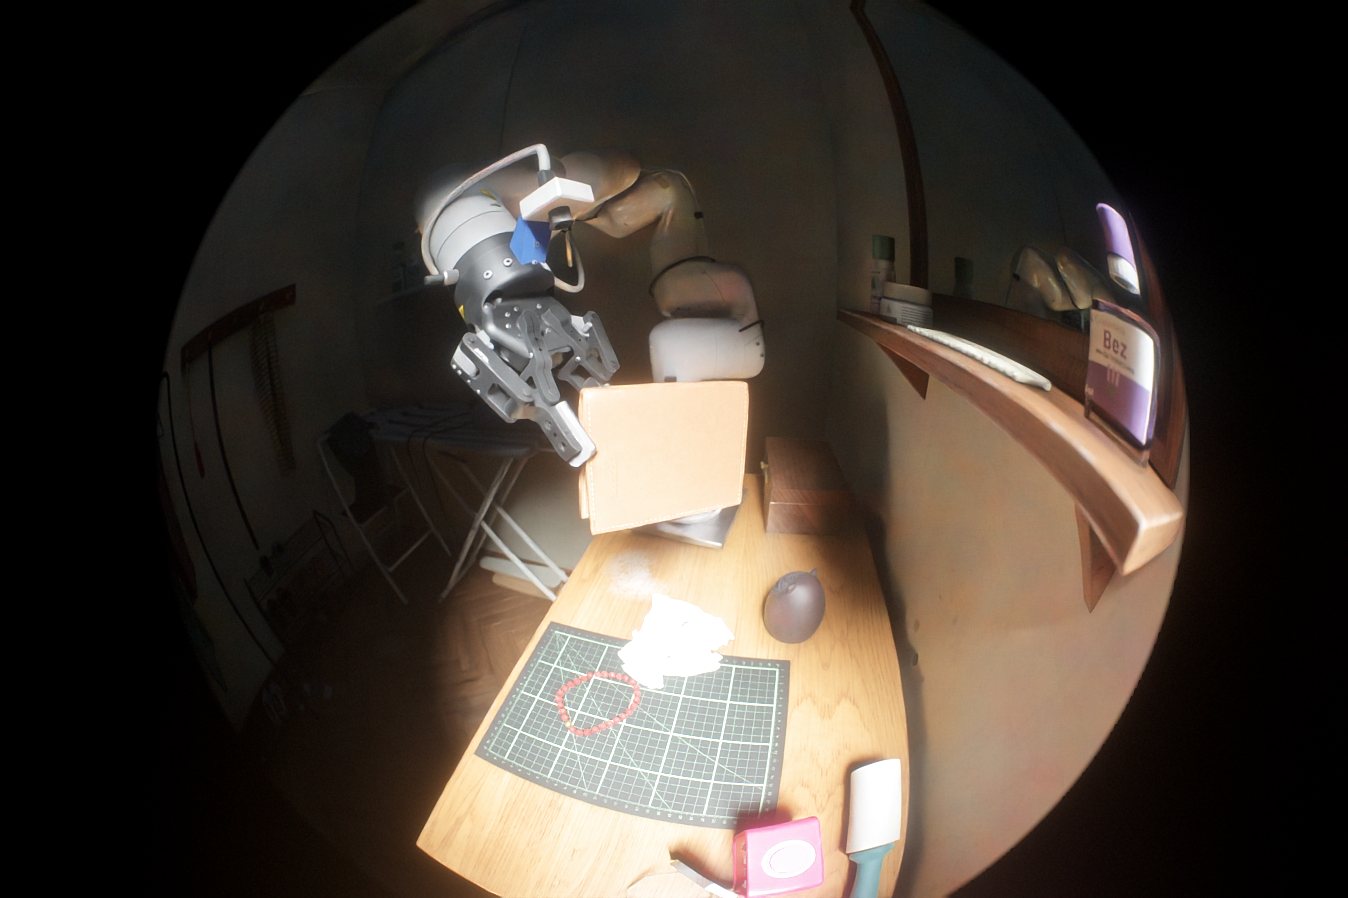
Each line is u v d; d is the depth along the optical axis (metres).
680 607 0.457
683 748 0.290
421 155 0.985
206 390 0.407
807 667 0.373
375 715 0.838
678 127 0.865
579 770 0.260
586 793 0.236
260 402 0.814
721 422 0.280
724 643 0.396
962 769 0.147
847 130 0.585
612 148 0.414
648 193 0.526
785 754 0.274
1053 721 0.069
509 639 1.380
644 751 0.287
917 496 0.446
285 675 0.634
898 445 0.537
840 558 0.543
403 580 1.608
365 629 1.238
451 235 0.209
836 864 0.131
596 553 0.575
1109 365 0.051
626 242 1.082
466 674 1.176
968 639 0.244
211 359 0.391
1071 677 0.076
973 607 0.253
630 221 0.573
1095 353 0.061
